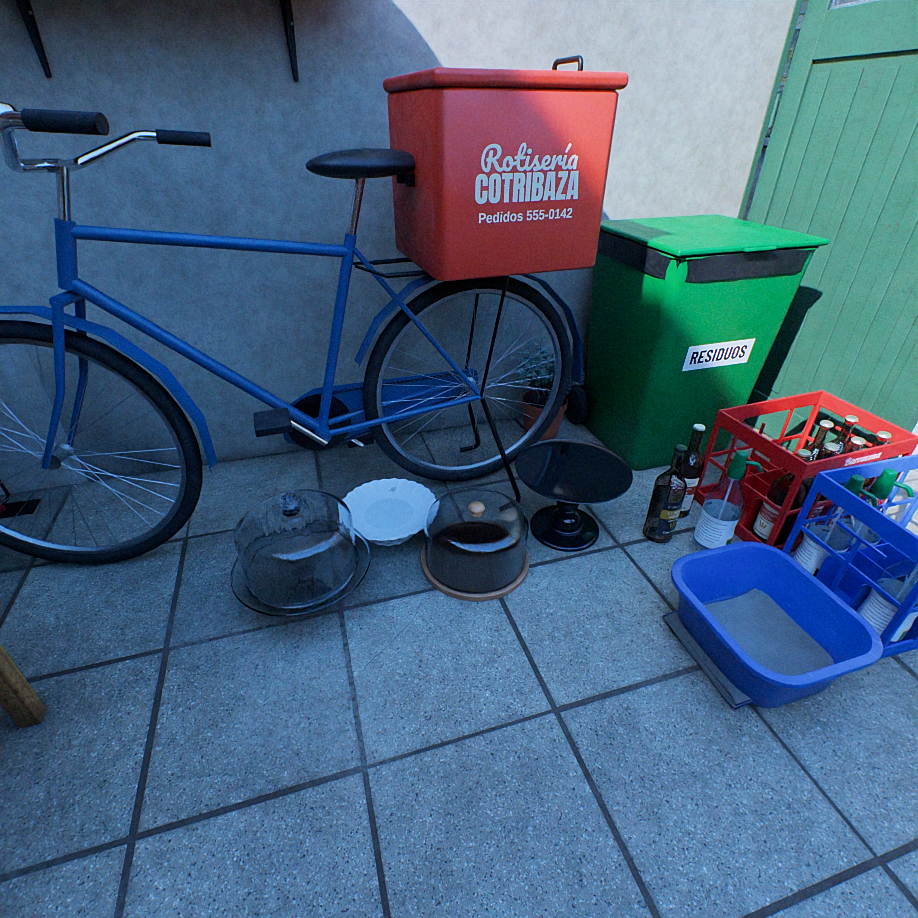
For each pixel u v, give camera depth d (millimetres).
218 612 1312
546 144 1104
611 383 1830
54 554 1410
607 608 1323
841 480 1295
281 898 834
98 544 1519
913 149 1419
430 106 1021
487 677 1161
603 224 1676
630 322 1647
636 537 1544
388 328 1392
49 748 1031
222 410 1781
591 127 1117
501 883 850
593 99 1089
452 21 1404
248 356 1711
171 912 819
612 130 1140
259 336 1688
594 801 952
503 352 1979
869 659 1026
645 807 943
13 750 1028
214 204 1465
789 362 1889
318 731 1059
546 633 1259
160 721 1077
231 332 1657
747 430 1444
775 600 1288
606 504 1675
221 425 1808
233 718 1082
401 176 1249
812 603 1199
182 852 886
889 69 1442
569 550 1491
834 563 1308
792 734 1054
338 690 1135
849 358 1668
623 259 1602
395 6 1353
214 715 1087
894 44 1416
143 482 1775
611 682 1151
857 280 1614
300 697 1121
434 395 1619
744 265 1450
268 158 1445
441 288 1380
